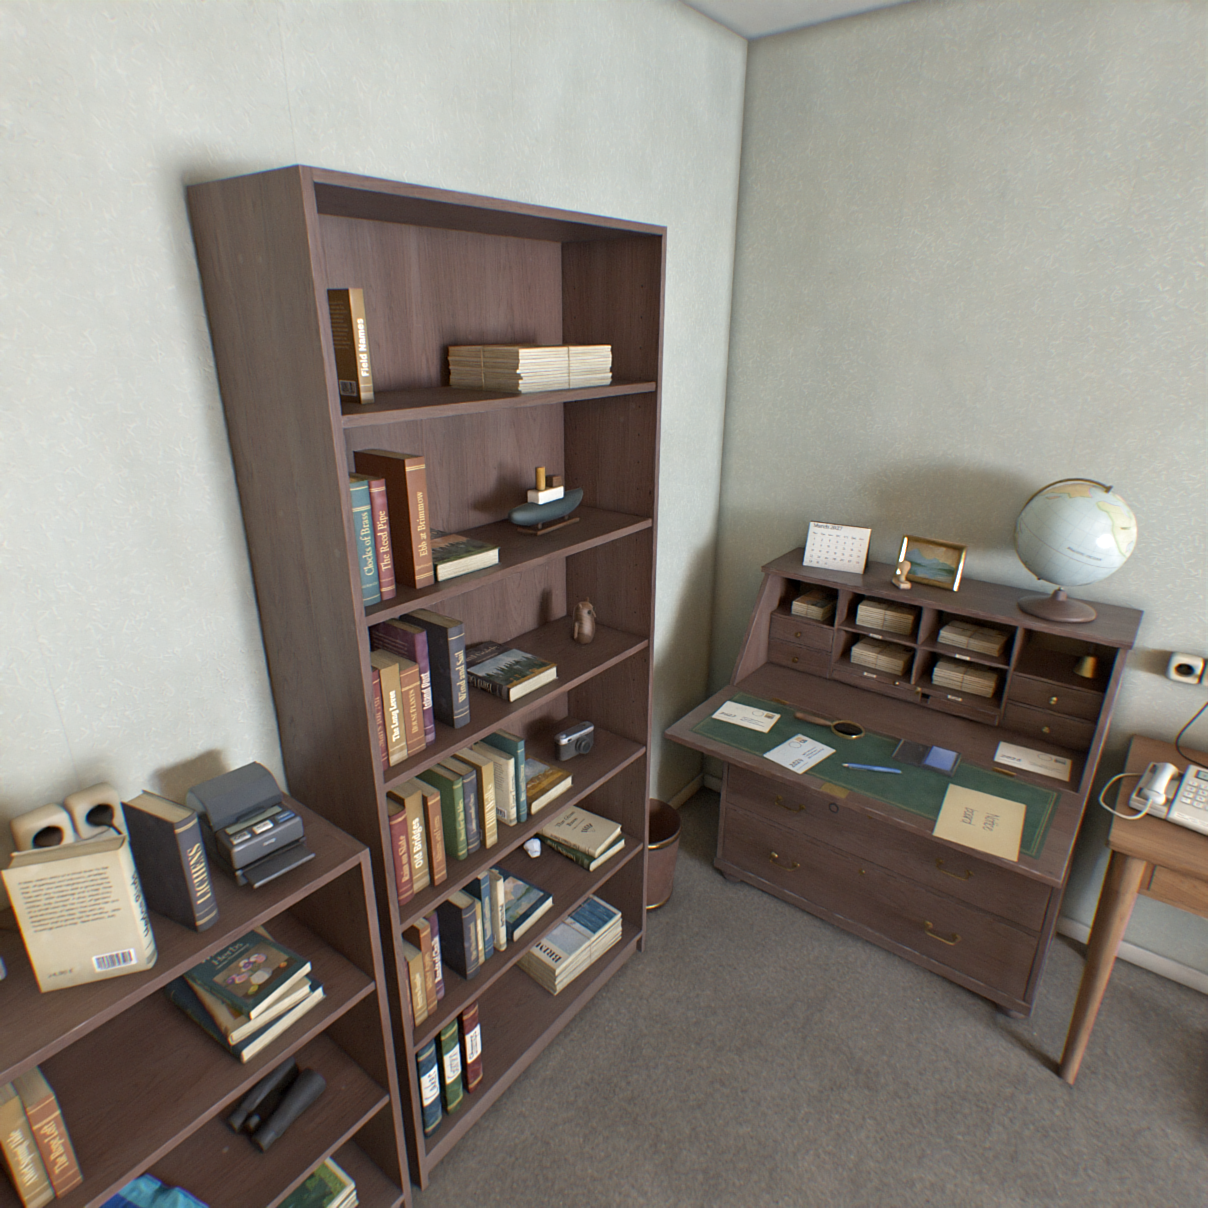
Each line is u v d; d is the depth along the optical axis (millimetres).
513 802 1706
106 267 1099
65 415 1099
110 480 1162
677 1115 1834
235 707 1407
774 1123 1817
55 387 1083
